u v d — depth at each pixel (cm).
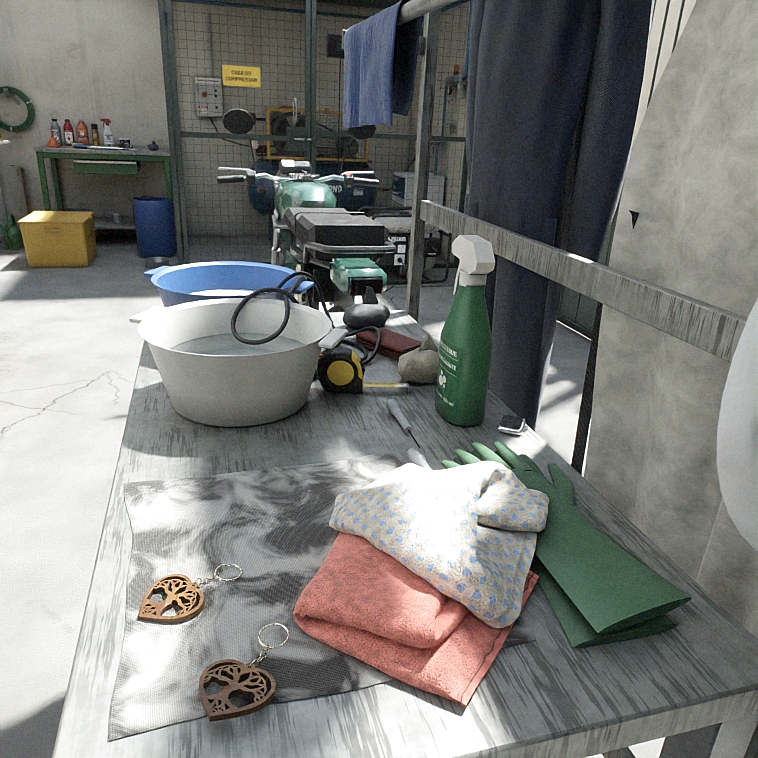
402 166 696.4
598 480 87.2
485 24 109.4
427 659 47.1
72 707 44.0
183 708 44.2
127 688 45.5
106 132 593.3
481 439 84.9
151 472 73.2
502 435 86.3
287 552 60.7
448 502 57.3
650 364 79.3
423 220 130.3
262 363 79.3
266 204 615.0
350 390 96.4
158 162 628.3
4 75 567.0
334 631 49.4
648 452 79.0
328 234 193.0
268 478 72.9
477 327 83.1
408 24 91.2
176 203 490.3
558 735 44.0
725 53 61.4
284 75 629.2
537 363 103.3
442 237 611.6
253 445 80.4
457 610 50.9
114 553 59.6
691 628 53.9
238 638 50.4
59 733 42.3
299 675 47.3
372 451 80.4
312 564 59.3
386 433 85.2
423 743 42.7
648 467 78.5
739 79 59.9
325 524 65.2
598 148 87.3
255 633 51.0
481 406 87.2
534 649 50.9
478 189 115.3
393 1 626.8
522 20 94.8
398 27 96.4
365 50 99.1
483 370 84.9
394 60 98.9
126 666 47.3
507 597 52.1
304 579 57.3
